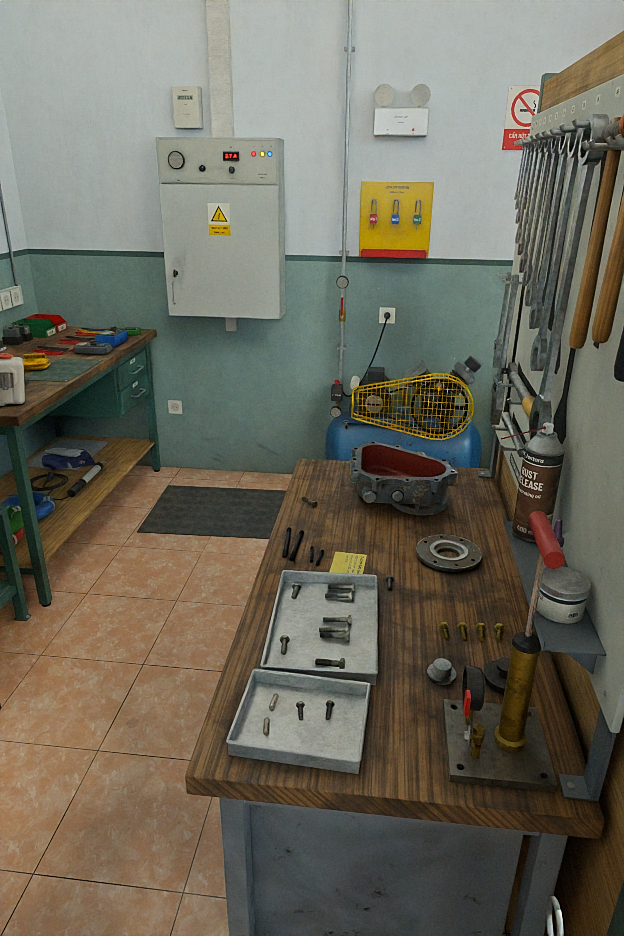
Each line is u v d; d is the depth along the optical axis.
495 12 2.913
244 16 3.029
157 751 2.048
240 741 1.014
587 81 1.238
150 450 4.009
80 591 2.829
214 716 1.064
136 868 1.702
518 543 1.141
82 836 1.783
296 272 3.474
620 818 0.879
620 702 0.826
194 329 3.665
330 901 1.150
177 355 3.739
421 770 0.972
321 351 3.633
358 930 1.174
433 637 1.253
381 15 2.966
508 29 2.933
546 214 1.276
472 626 1.286
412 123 3.066
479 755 0.975
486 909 1.111
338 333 3.581
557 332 1.097
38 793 1.905
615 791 0.902
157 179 3.364
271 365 3.699
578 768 0.978
